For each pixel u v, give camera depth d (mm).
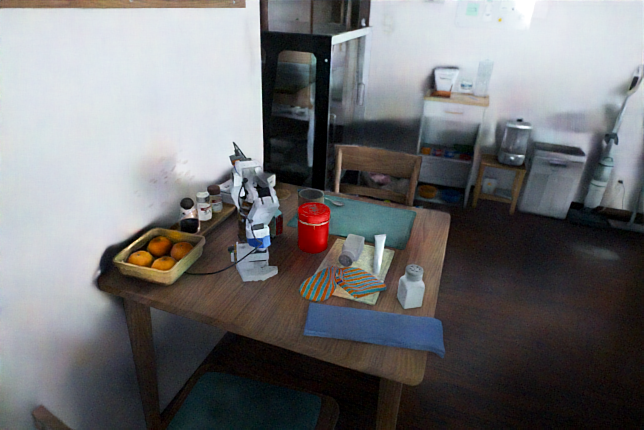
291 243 1199
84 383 1058
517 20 2767
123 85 995
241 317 914
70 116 877
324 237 1136
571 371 1730
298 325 899
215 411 970
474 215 2988
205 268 1071
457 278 2287
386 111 3330
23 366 884
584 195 3094
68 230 926
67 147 884
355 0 4473
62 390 995
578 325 1986
